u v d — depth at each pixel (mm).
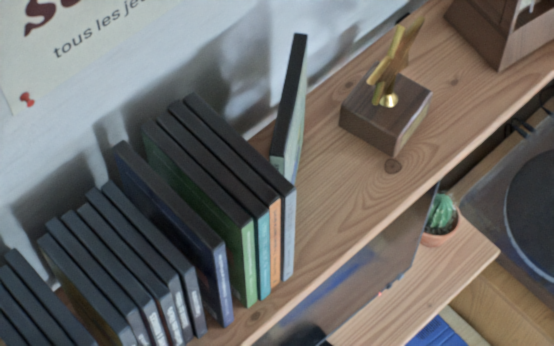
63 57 692
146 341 798
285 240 830
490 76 1044
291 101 798
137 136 858
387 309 1477
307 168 984
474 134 1006
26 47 653
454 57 1057
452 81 1040
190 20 787
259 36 895
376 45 1065
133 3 709
